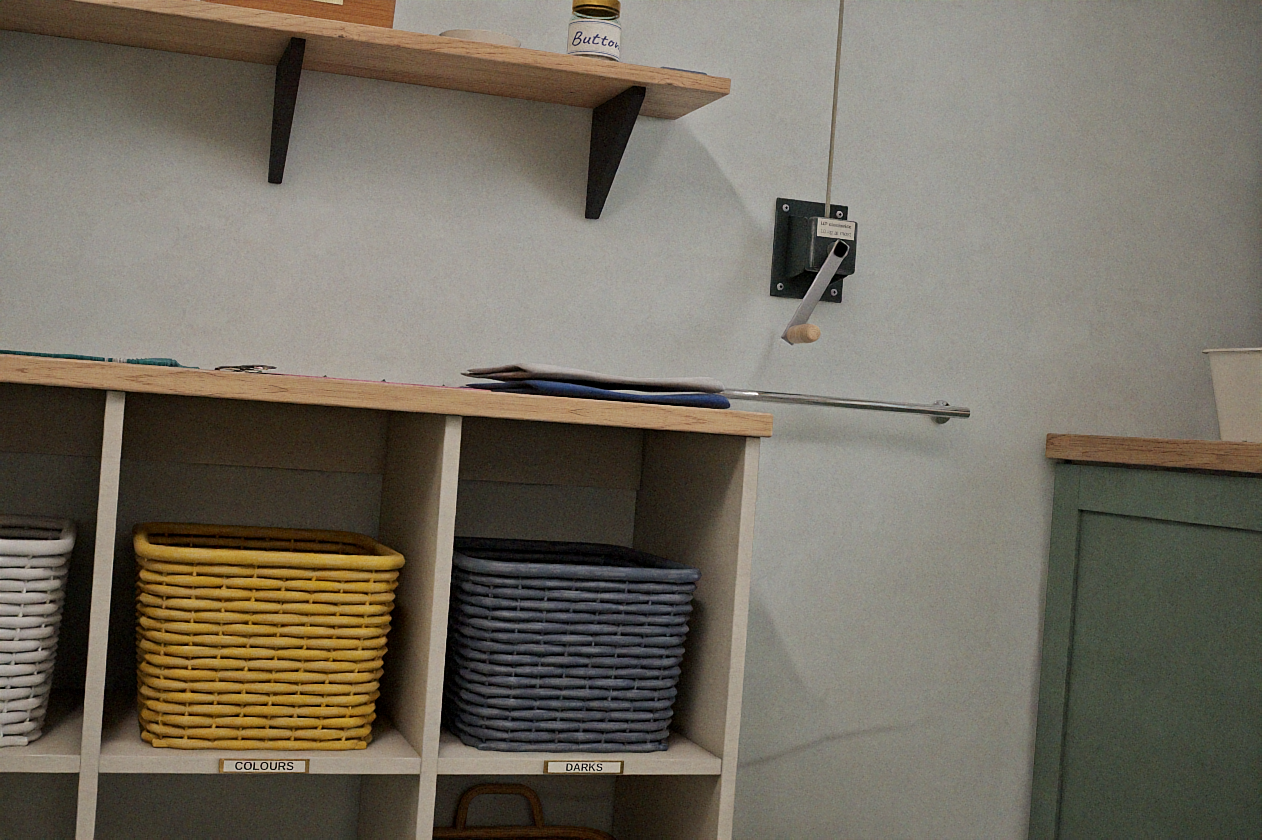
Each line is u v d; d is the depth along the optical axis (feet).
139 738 5.988
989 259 8.275
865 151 8.040
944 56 8.171
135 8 6.235
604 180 7.365
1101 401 8.505
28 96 6.796
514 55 6.716
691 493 6.958
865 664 8.094
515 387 6.546
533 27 7.488
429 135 7.343
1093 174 8.463
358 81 7.236
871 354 8.071
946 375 8.208
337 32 6.483
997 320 8.296
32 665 5.717
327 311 7.213
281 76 6.832
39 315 6.827
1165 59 8.594
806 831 8.009
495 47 6.690
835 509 8.025
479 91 7.354
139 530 6.396
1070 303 8.433
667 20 7.696
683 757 6.383
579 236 7.578
